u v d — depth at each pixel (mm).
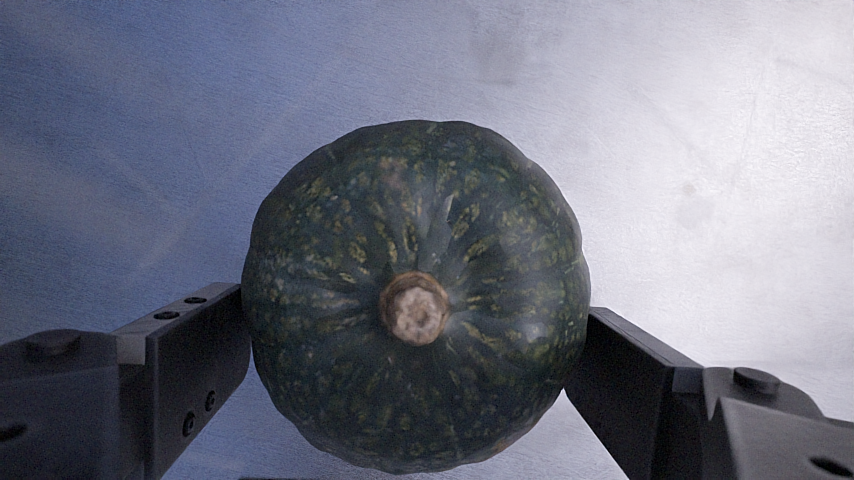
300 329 69
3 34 107
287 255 70
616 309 123
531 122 118
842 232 126
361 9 112
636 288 123
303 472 121
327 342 69
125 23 109
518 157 79
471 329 71
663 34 118
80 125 110
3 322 113
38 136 110
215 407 81
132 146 111
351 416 70
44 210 111
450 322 71
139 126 111
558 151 119
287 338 70
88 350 52
